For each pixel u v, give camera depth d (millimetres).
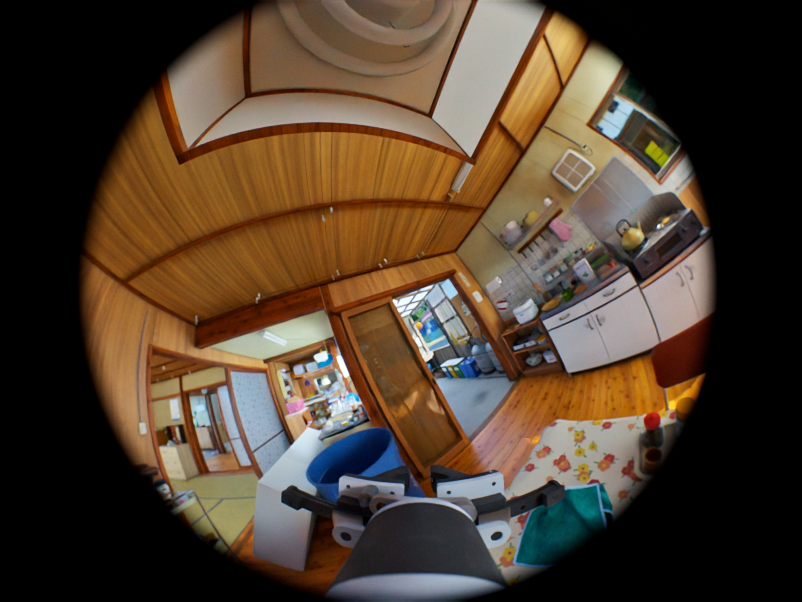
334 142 543
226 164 315
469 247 2208
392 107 186
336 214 960
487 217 1760
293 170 561
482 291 2185
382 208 1110
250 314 1121
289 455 580
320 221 939
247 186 470
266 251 865
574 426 172
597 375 518
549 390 883
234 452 898
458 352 3289
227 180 373
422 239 1759
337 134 512
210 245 529
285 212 716
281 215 715
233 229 568
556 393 778
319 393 2947
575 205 767
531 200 1166
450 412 1101
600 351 538
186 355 551
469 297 2035
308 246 1062
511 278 1717
